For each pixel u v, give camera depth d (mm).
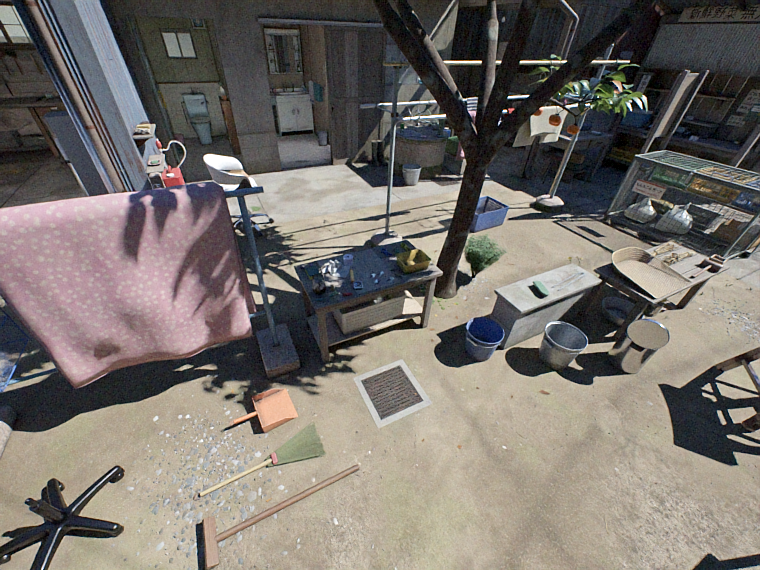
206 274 1593
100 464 1659
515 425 1884
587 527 1499
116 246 1343
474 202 2231
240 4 3860
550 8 6282
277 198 4344
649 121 5296
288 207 4132
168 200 1351
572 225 3937
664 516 1542
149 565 1351
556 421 1911
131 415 1872
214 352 2252
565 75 1661
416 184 4857
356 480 1631
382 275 2100
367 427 1852
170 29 5575
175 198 1358
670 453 1779
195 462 1679
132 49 3679
